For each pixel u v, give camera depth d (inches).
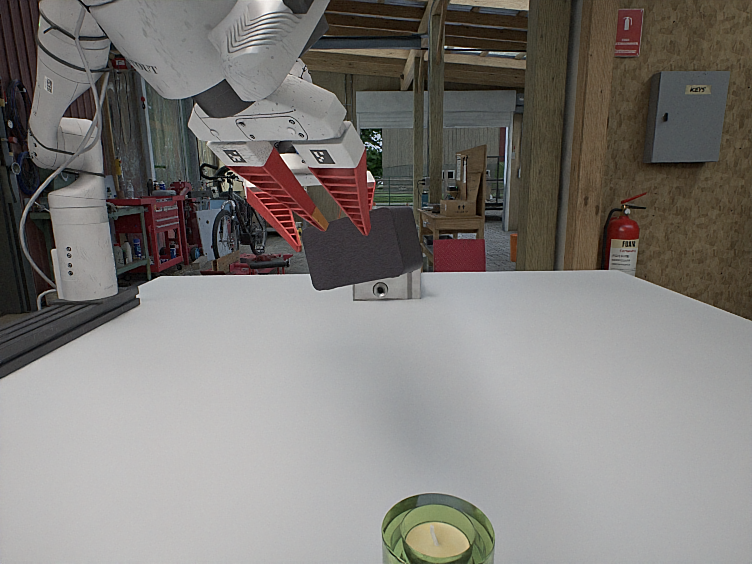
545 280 48.34
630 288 44.44
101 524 14.67
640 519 14.58
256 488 16.29
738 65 87.92
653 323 33.85
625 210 87.77
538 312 36.97
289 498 15.75
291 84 10.88
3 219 160.74
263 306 39.78
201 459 18.03
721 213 93.82
